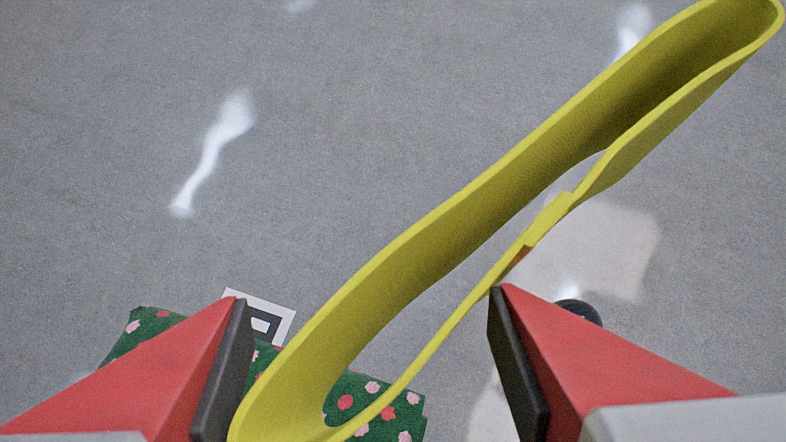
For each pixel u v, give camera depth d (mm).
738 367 379
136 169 488
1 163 501
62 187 484
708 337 390
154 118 513
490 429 372
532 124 484
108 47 561
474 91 504
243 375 90
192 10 577
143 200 473
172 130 505
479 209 101
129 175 485
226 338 85
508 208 131
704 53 111
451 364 394
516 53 522
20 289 441
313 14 562
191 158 489
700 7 92
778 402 55
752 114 475
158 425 60
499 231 439
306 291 426
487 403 380
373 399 364
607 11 540
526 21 540
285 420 106
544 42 526
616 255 423
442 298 416
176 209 466
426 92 507
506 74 511
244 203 465
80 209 472
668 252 422
